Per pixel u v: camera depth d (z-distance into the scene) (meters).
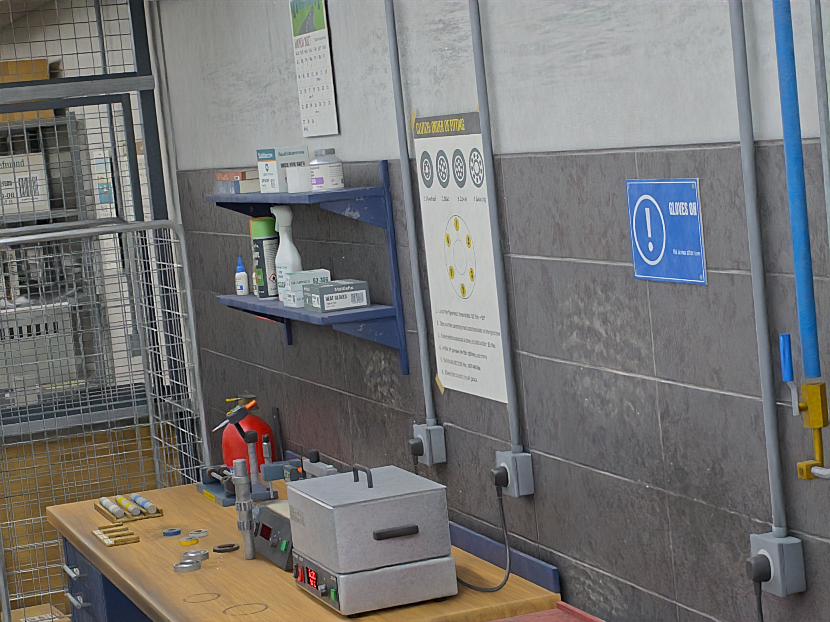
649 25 3.268
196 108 6.272
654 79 3.275
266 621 3.903
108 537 4.879
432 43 4.224
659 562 3.476
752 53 2.965
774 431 3.001
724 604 3.263
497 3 3.861
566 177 3.638
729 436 3.171
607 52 3.429
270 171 4.970
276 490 5.208
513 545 4.130
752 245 2.976
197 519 5.036
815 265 2.857
